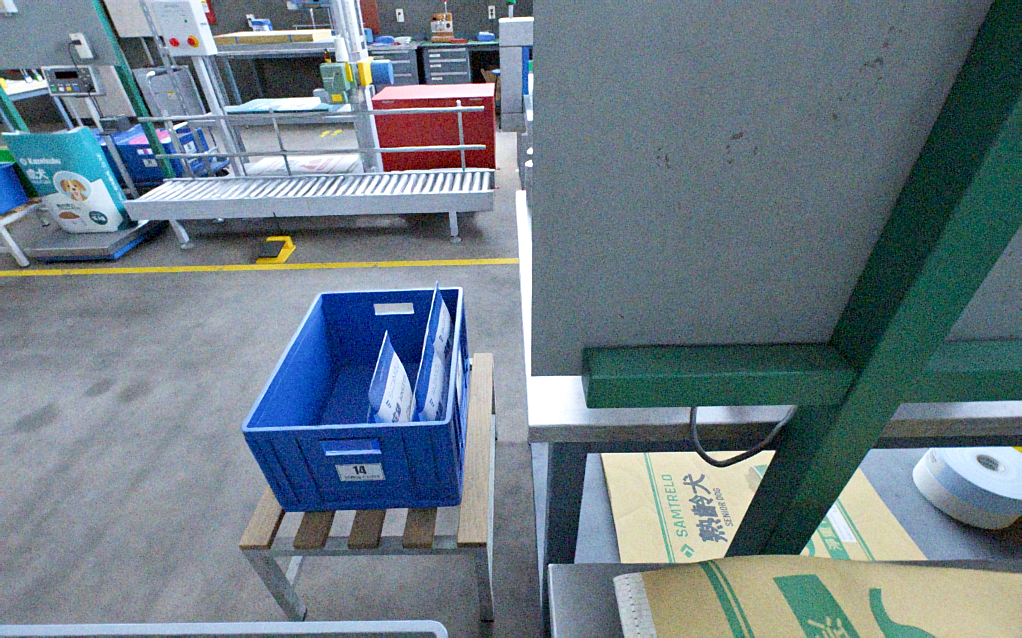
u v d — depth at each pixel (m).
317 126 5.610
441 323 1.103
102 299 2.430
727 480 1.181
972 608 0.408
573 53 0.293
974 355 0.401
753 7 0.278
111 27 5.629
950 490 1.109
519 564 1.238
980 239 0.312
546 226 0.362
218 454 1.571
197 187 2.948
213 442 1.614
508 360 1.927
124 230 2.878
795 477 0.479
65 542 1.328
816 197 0.347
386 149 2.903
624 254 0.376
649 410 0.523
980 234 0.310
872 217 0.356
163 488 1.467
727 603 0.402
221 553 1.287
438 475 0.918
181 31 2.577
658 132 0.320
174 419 1.710
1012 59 0.265
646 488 1.169
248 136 5.297
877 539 1.045
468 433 1.143
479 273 2.535
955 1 0.276
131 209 2.762
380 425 0.825
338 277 2.546
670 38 0.288
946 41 0.288
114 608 1.178
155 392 1.832
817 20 0.282
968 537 1.082
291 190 2.837
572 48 0.291
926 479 1.165
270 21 5.595
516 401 1.732
